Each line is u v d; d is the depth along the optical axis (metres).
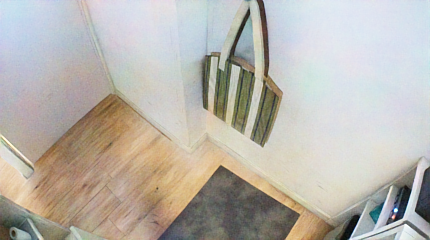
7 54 0.787
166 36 0.760
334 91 0.639
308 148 0.882
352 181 0.820
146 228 1.108
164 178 1.265
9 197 1.093
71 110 1.340
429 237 0.380
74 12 0.998
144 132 1.415
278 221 1.142
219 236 1.099
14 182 1.157
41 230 0.494
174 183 1.252
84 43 1.167
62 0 0.897
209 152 1.359
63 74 1.155
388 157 0.628
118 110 1.496
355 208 0.879
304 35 0.588
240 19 0.615
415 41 0.376
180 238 1.086
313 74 0.654
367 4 0.412
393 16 0.383
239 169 1.307
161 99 1.129
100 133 1.399
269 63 0.741
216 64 0.812
